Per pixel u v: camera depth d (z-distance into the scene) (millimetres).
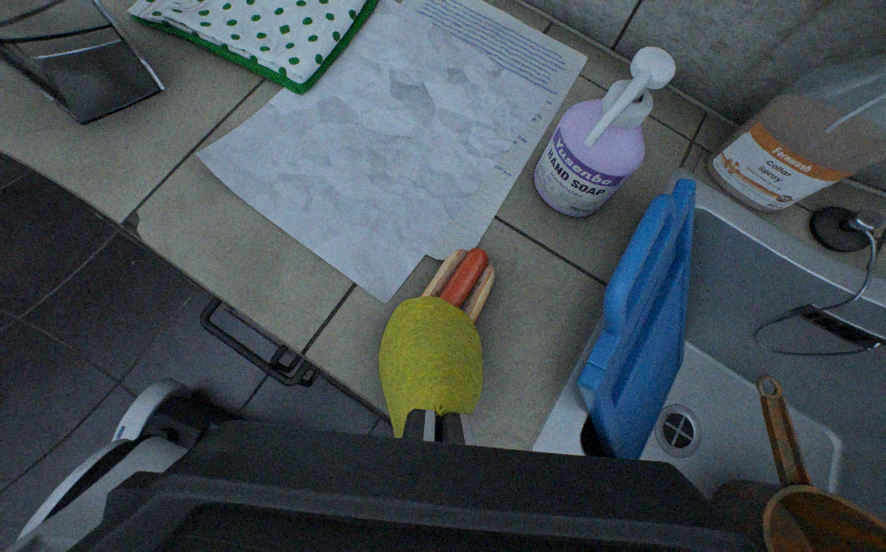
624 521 68
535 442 363
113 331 1164
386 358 301
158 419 916
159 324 1182
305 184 417
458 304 362
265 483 69
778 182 411
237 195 409
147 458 553
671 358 559
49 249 1219
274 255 394
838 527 553
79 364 1131
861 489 598
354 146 435
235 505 66
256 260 391
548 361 386
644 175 456
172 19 438
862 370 513
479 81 473
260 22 449
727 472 606
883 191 470
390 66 470
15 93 421
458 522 67
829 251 448
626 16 462
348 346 374
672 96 494
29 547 469
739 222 448
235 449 78
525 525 67
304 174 420
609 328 320
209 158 402
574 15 495
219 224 398
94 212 1264
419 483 74
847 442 628
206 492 67
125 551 67
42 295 1178
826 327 483
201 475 69
